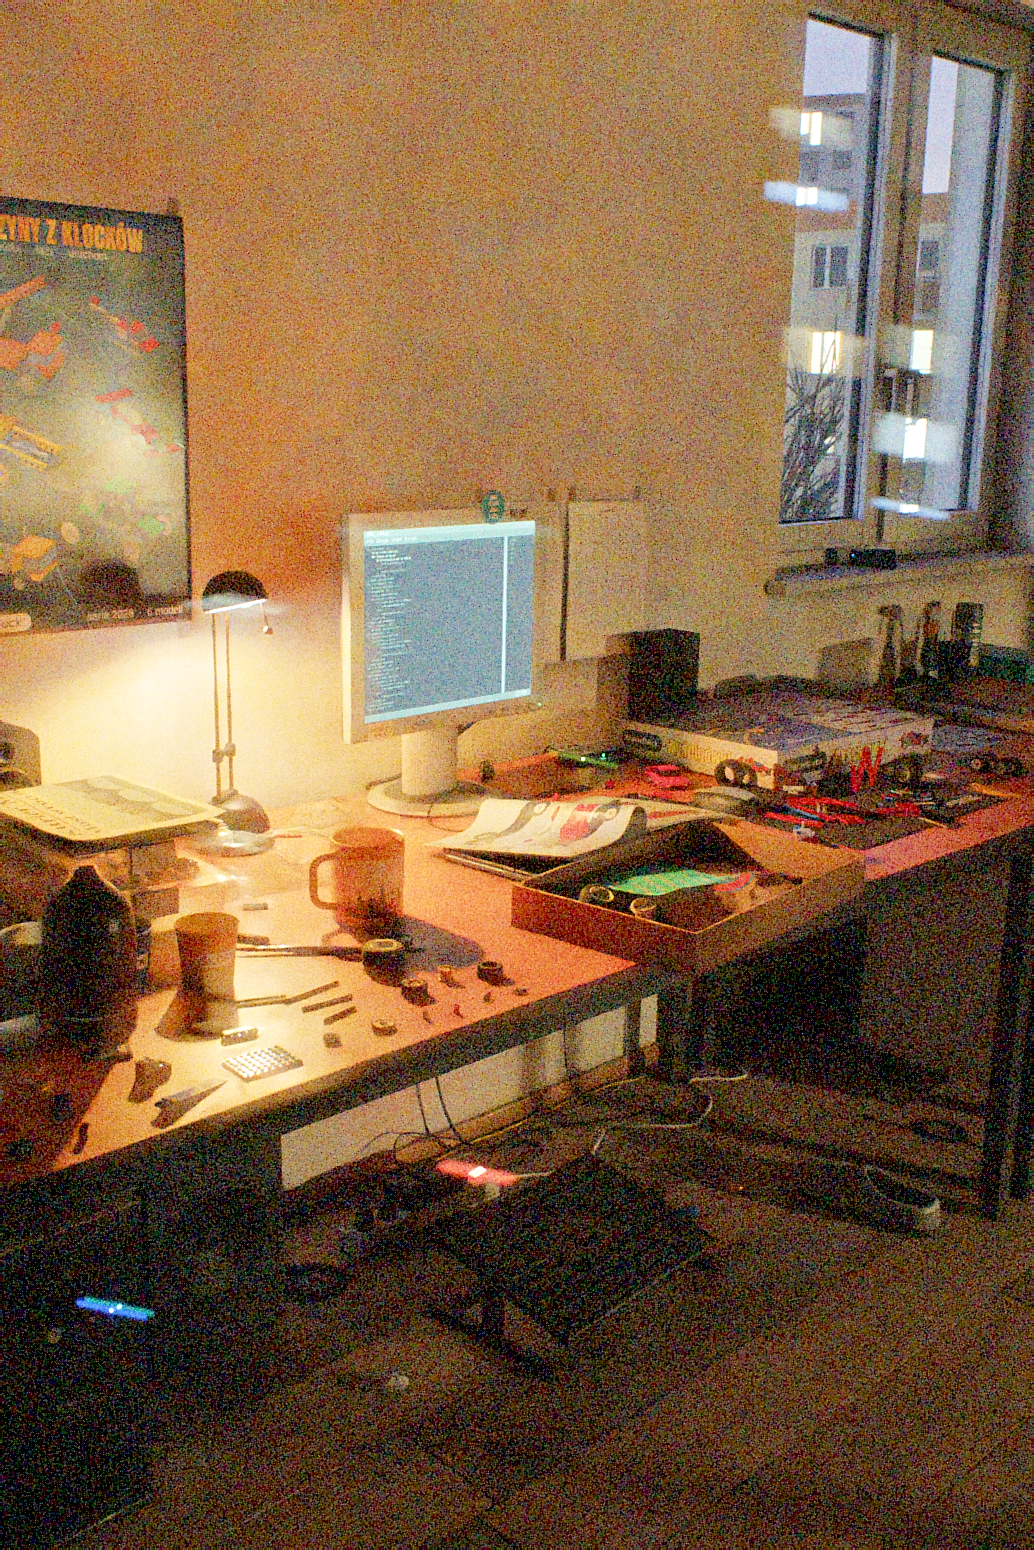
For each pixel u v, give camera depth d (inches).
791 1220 105.58
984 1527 77.10
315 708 98.97
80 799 77.26
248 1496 78.31
